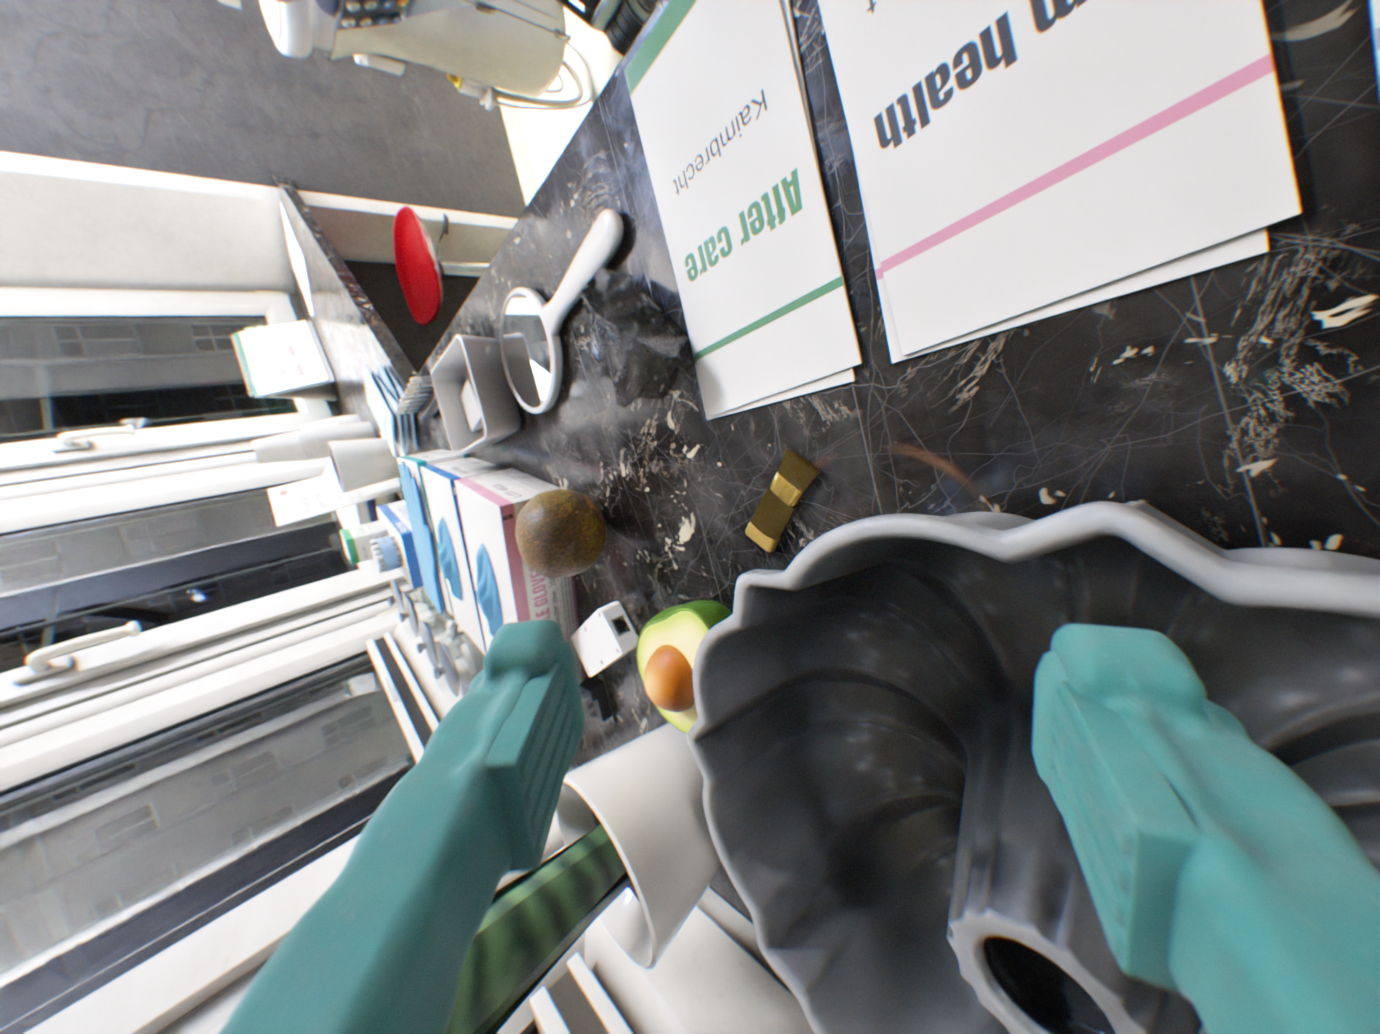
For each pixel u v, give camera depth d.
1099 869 0.060
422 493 0.662
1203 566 0.081
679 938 0.380
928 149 0.172
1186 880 0.050
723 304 0.260
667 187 0.271
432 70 1.893
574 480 0.451
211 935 0.471
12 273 1.410
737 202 0.238
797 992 0.200
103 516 1.214
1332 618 0.125
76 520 1.186
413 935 0.052
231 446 1.489
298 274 1.632
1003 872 0.132
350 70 1.712
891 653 0.229
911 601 0.211
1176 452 0.145
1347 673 0.126
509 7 1.214
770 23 0.204
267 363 1.538
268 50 1.567
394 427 0.879
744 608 0.172
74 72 1.295
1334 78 0.111
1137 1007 0.107
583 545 0.355
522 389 0.468
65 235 1.383
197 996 0.429
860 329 0.210
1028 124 0.150
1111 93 0.136
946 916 0.224
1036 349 0.165
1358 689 0.125
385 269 1.914
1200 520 0.145
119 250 1.477
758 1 0.206
